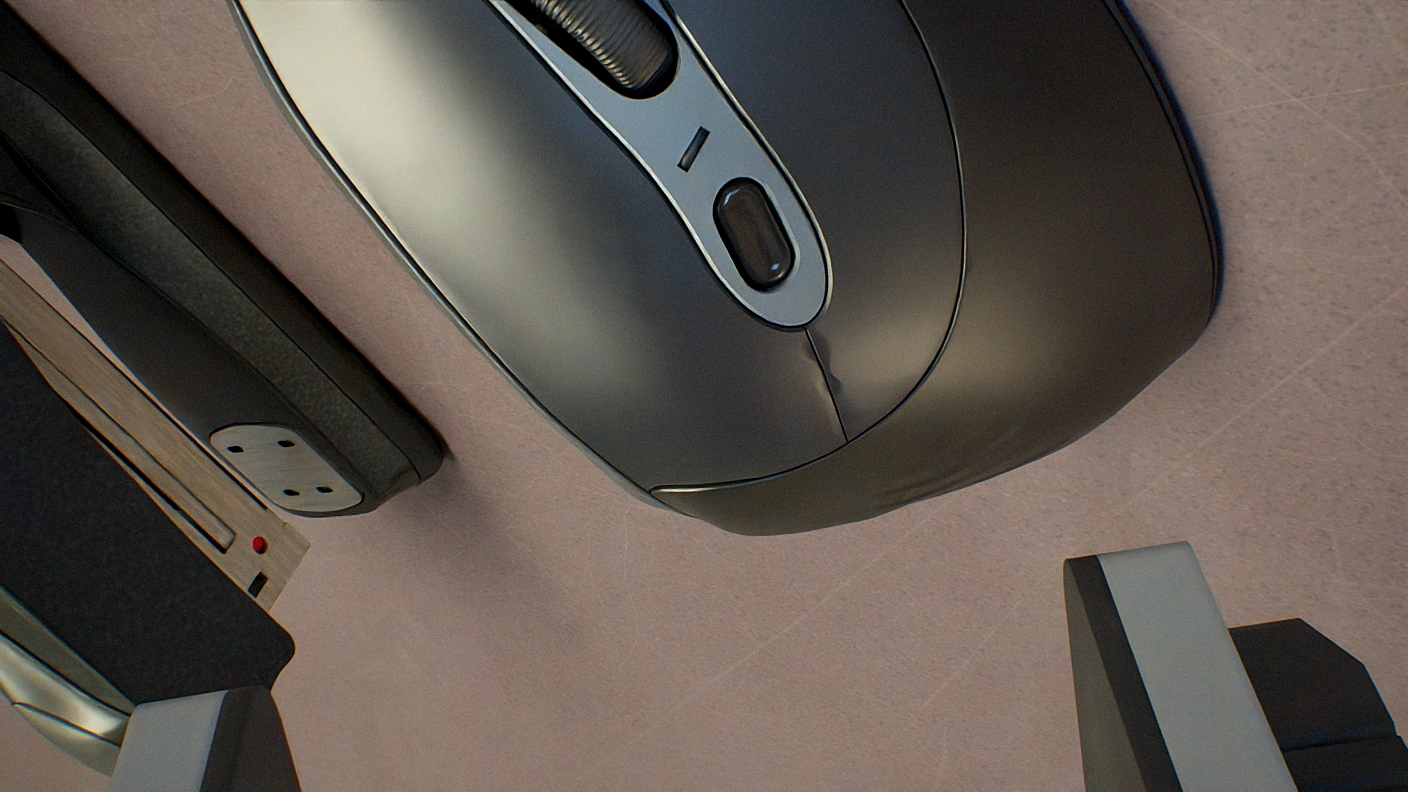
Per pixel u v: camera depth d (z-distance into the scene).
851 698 0.395
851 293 0.226
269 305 0.363
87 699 0.347
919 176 0.227
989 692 0.373
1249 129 0.252
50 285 0.402
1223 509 0.308
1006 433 0.248
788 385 0.226
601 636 0.418
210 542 0.364
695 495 0.234
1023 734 0.379
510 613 0.427
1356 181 0.251
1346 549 0.303
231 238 0.359
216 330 0.360
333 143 0.217
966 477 0.252
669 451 0.228
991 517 0.333
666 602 0.397
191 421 0.386
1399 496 0.290
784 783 0.434
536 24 0.219
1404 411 0.277
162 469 0.360
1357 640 0.318
